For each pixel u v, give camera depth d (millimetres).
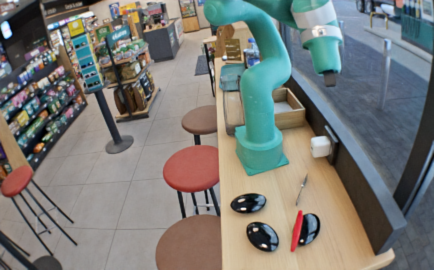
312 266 412
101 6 8752
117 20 6983
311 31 360
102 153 2854
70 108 3784
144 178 2348
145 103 3491
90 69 2318
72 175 2563
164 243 855
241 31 1655
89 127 3548
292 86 962
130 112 3393
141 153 2718
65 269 1506
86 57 2238
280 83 598
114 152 2799
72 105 3994
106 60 3022
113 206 2075
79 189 2335
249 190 622
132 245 1696
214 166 1183
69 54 6660
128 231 1817
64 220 1972
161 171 2400
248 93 570
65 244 1727
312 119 772
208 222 911
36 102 2970
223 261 464
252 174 662
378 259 373
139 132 3128
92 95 4864
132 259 1587
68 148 3116
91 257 1613
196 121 1574
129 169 2504
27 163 2570
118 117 3473
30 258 1572
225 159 743
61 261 1572
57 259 1587
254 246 467
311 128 796
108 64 3003
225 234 521
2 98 2277
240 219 550
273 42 596
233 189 634
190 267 754
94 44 5858
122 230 1831
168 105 3666
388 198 383
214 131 1501
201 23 9410
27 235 1810
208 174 1143
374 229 397
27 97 2799
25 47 5398
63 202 2188
